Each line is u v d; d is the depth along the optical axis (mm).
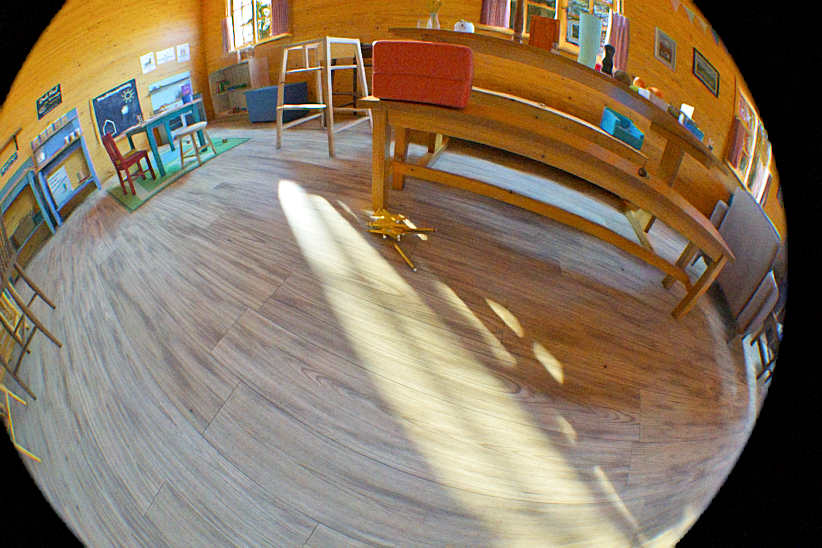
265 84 2423
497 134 648
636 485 218
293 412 484
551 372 537
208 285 734
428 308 697
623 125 1141
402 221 987
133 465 276
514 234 951
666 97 769
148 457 314
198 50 2231
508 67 1501
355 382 545
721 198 719
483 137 675
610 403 435
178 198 1194
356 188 1175
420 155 1513
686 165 960
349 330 645
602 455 336
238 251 855
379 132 799
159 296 685
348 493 362
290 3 1630
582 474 319
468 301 714
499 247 890
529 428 441
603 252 895
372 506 342
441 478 383
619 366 509
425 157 1336
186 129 1417
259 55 2227
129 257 826
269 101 2127
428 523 310
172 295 693
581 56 535
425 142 1718
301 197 1119
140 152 1263
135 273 756
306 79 2306
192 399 465
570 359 556
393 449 434
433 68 573
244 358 568
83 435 243
